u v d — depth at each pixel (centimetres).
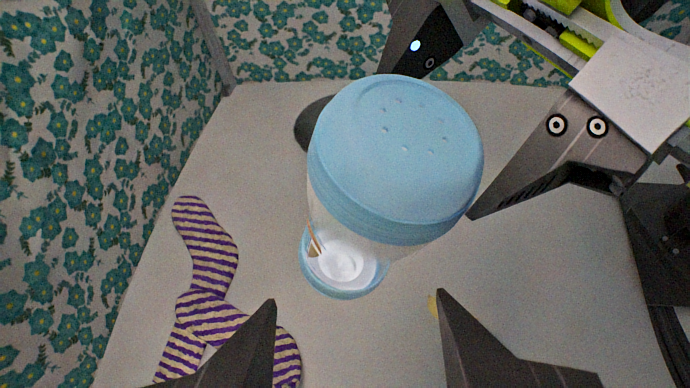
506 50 56.2
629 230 38.0
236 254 47.7
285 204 52.4
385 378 36.1
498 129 55.2
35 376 30.9
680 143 9.3
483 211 13.2
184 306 42.7
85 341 38.0
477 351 9.5
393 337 38.8
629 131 9.2
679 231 34.8
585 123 10.3
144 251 50.9
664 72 8.8
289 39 62.9
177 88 56.9
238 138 62.9
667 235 34.9
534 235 43.3
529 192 12.8
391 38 16.6
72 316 36.3
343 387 36.1
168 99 54.9
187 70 59.0
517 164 12.1
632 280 36.4
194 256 48.2
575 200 45.1
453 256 43.6
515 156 12.2
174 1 52.2
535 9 12.7
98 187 41.6
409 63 16.7
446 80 64.2
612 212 42.7
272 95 69.1
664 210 36.9
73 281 37.0
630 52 9.5
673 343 29.7
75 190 37.6
